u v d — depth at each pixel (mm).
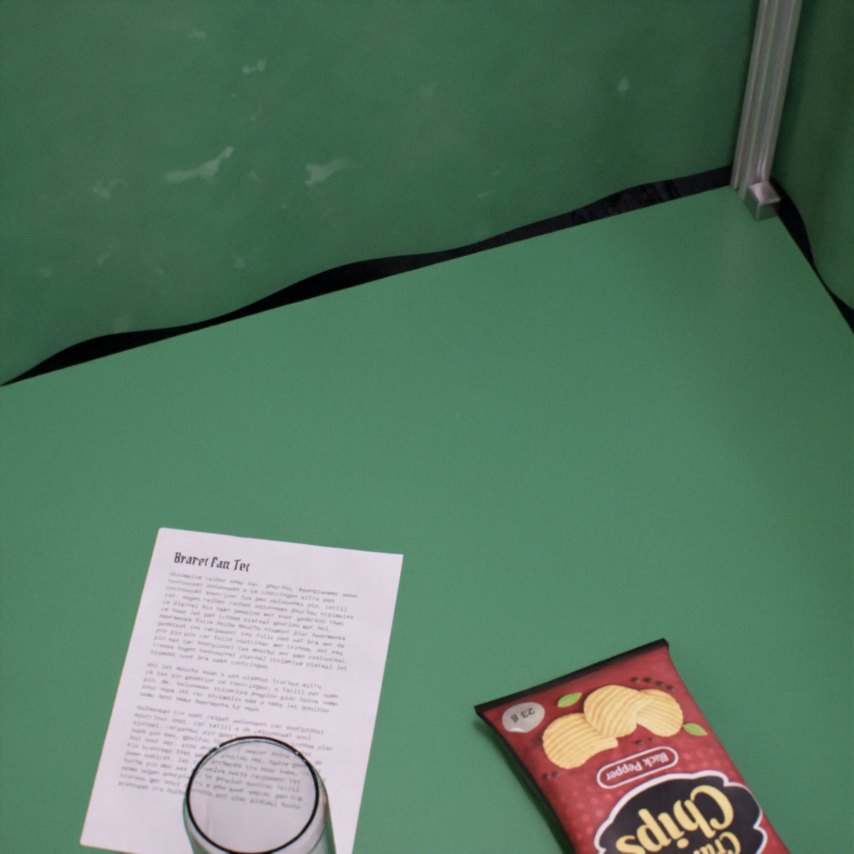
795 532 1036
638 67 1112
